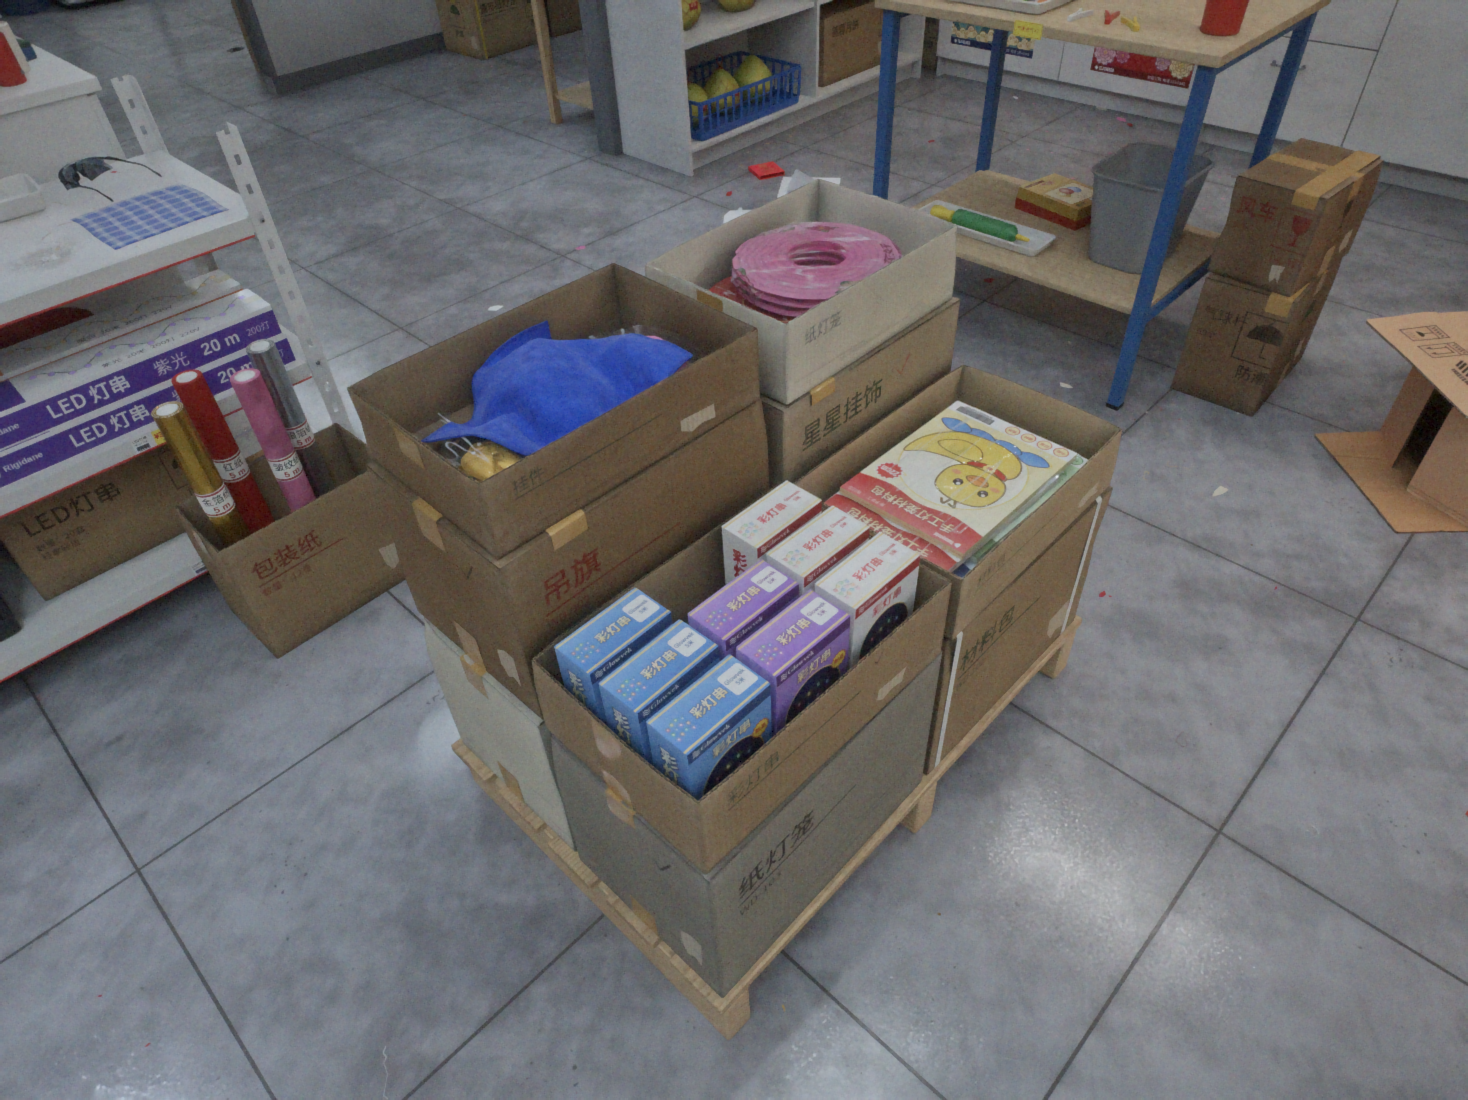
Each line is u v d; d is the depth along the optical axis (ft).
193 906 4.719
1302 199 6.362
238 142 5.148
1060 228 8.066
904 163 11.464
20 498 5.152
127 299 6.662
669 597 3.927
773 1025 4.179
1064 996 4.215
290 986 4.402
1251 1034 4.065
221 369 5.678
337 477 6.404
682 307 3.931
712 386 3.623
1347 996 4.162
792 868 3.794
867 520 4.266
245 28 14.167
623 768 3.277
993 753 5.175
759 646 3.301
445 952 4.488
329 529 5.783
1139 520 6.523
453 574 3.576
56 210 5.543
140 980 4.454
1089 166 11.143
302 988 4.392
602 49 11.219
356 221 10.907
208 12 18.907
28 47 6.273
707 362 3.538
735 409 3.796
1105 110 12.509
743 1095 3.977
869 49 13.074
